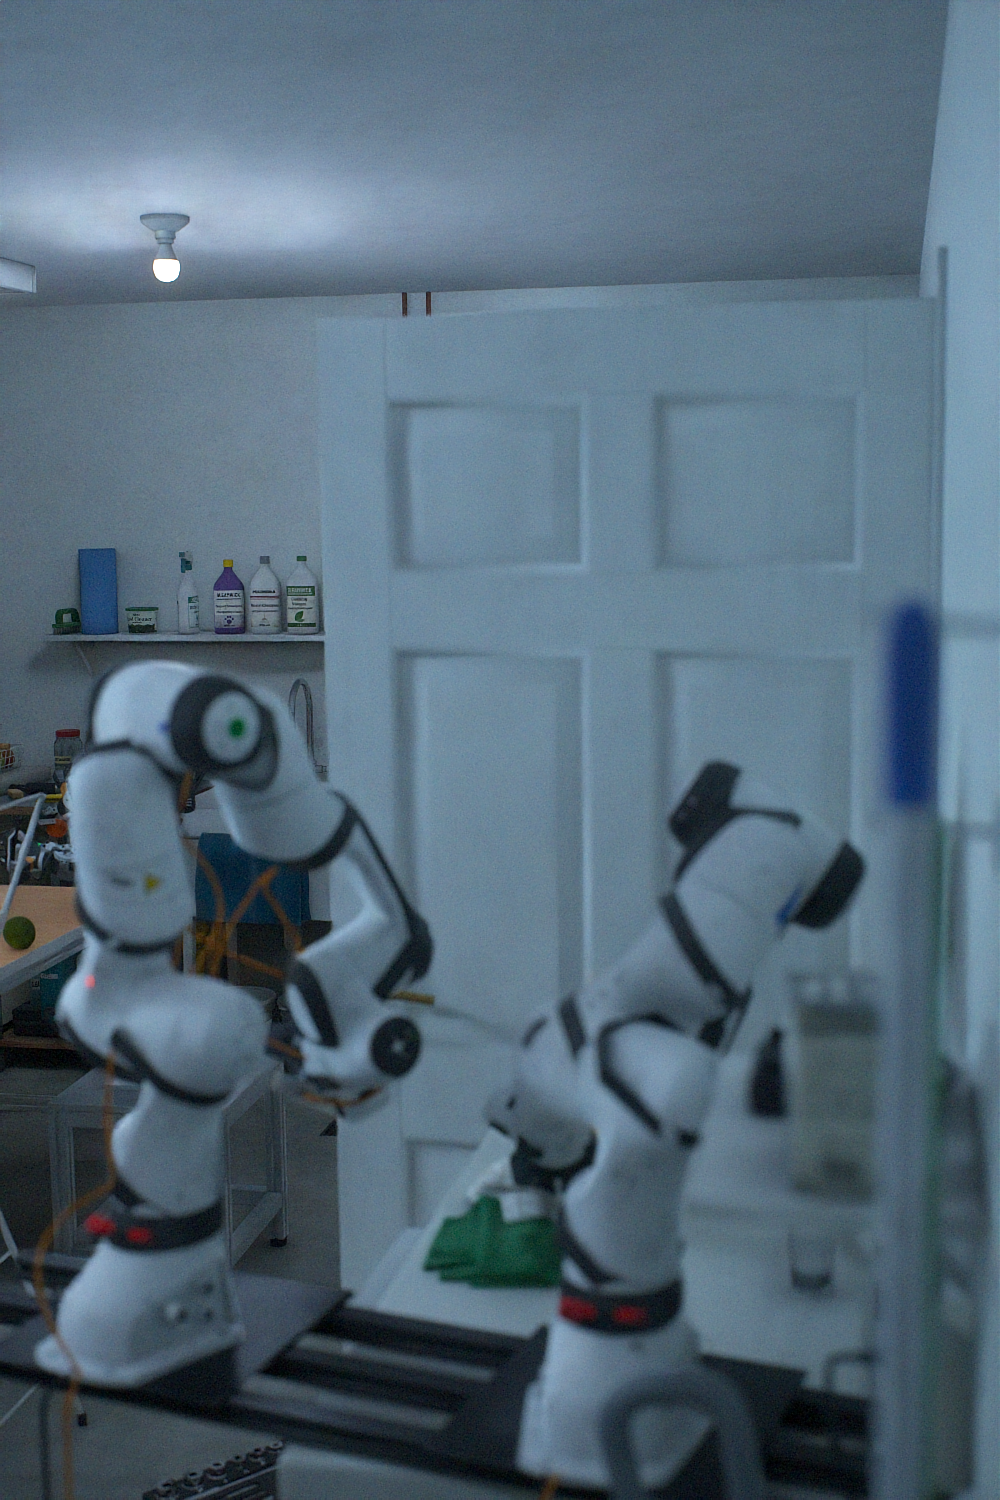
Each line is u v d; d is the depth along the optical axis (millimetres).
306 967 2134
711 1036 2106
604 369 2744
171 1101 1948
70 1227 4186
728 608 2749
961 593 1891
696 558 2761
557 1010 1833
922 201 4320
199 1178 1993
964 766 1756
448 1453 1757
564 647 2810
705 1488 1688
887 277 5721
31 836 3532
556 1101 1803
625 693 2798
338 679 2892
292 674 6260
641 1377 1469
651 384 2732
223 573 6124
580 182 4006
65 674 6422
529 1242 2260
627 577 2776
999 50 1305
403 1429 1822
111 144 3524
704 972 1794
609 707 2806
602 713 2810
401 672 2880
